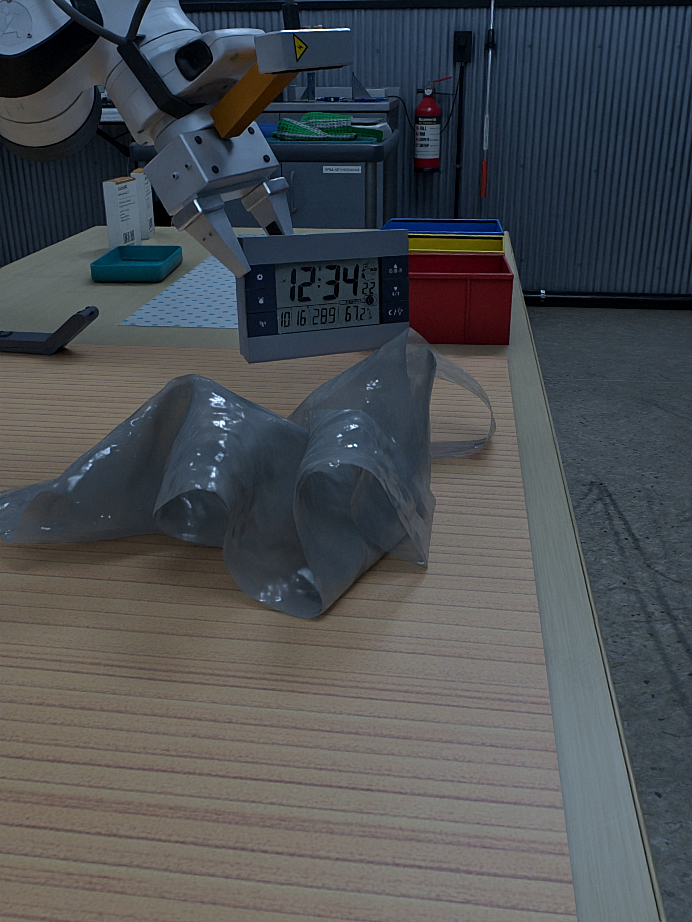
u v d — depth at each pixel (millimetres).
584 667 451
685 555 2089
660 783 1429
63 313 1104
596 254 4112
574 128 3916
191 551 557
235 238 713
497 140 3977
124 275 1247
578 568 540
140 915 318
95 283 1254
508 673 444
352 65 3930
